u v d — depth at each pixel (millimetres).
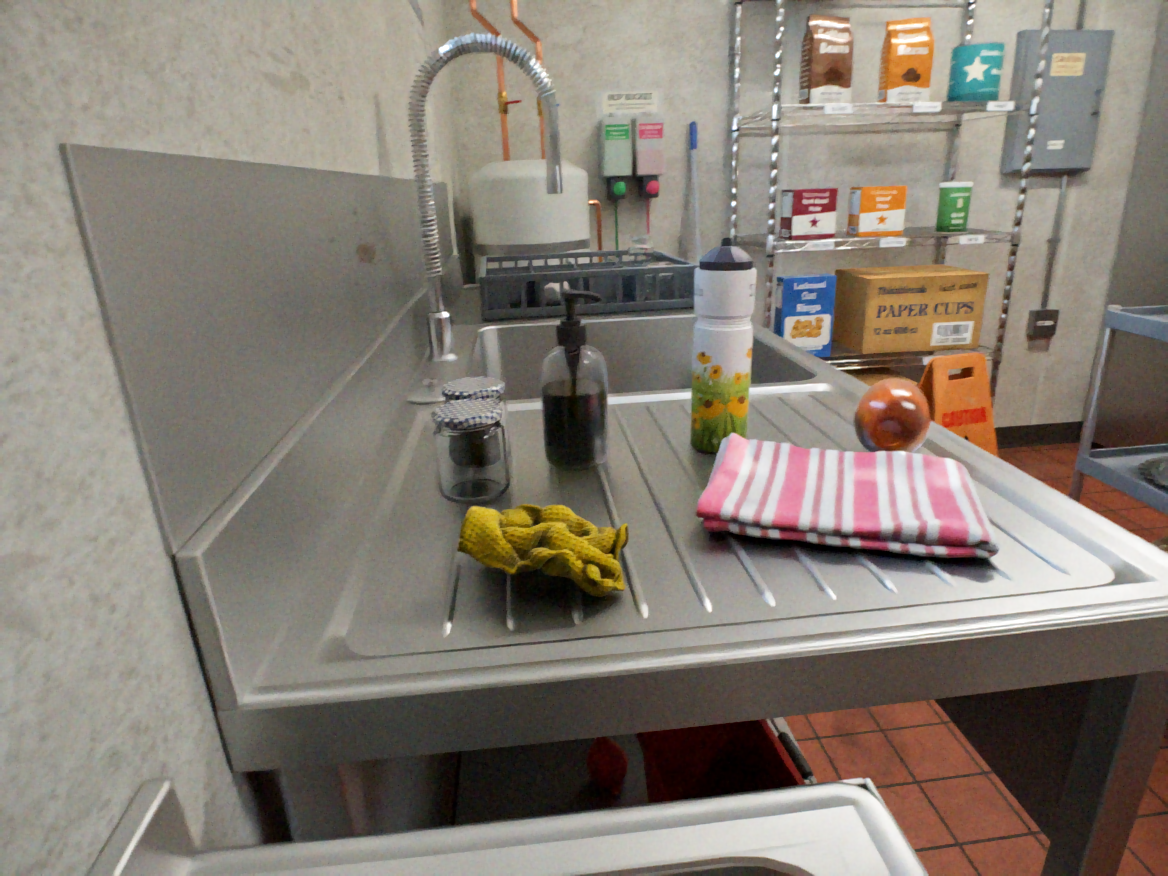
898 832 333
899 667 436
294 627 472
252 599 428
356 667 429
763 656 424
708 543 573
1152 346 2714
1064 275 2892
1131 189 2751
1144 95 2673
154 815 306
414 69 1501
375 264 933
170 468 364
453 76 2420
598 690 418
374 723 410
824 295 2414
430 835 343
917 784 1417
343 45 843
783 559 544
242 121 505
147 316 351
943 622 446
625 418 889
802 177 2653
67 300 294
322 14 752
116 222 328
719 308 708
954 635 434
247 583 422
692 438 776
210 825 383
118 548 319
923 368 2969
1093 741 524
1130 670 458
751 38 2473
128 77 353
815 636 438
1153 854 1237
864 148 2640
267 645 446
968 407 2281
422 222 1136
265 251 526
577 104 2490
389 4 1215
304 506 539
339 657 439
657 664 420
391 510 657
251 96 526
